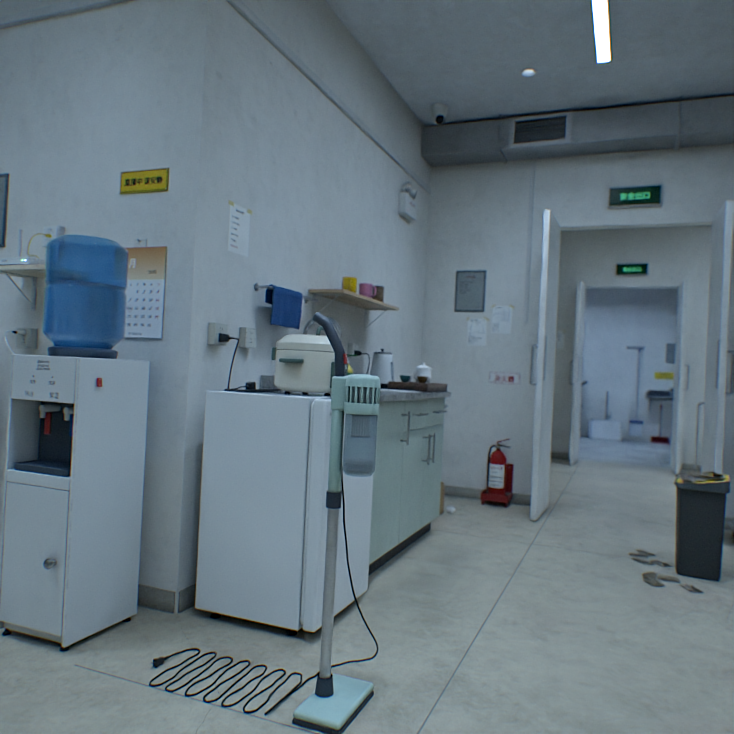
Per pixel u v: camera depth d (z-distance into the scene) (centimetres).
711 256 439.0
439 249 517.2
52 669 195.3
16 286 267.1
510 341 494.1
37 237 275.8
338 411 180.7
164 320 249.5
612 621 257.0
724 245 392.6
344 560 243.0
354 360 392.4
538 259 488.0
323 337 239.5
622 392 1104.8
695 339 731.7
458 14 344.2
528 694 194.1
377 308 398.1
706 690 202.3
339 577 239.3
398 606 262.1
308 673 200.7
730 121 417.5
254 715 175.0
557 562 336.7
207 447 239.9
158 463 248.7
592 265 775.4
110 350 224.8
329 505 180.3
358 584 257.1
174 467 245.8
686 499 322.4
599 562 340.6
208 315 254.7
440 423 386.6
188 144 247.5
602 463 760.3
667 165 456.4
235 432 235.5
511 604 270.8
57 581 207.4
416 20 352.1
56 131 273.4
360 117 385.6
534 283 488.6
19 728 163.7
